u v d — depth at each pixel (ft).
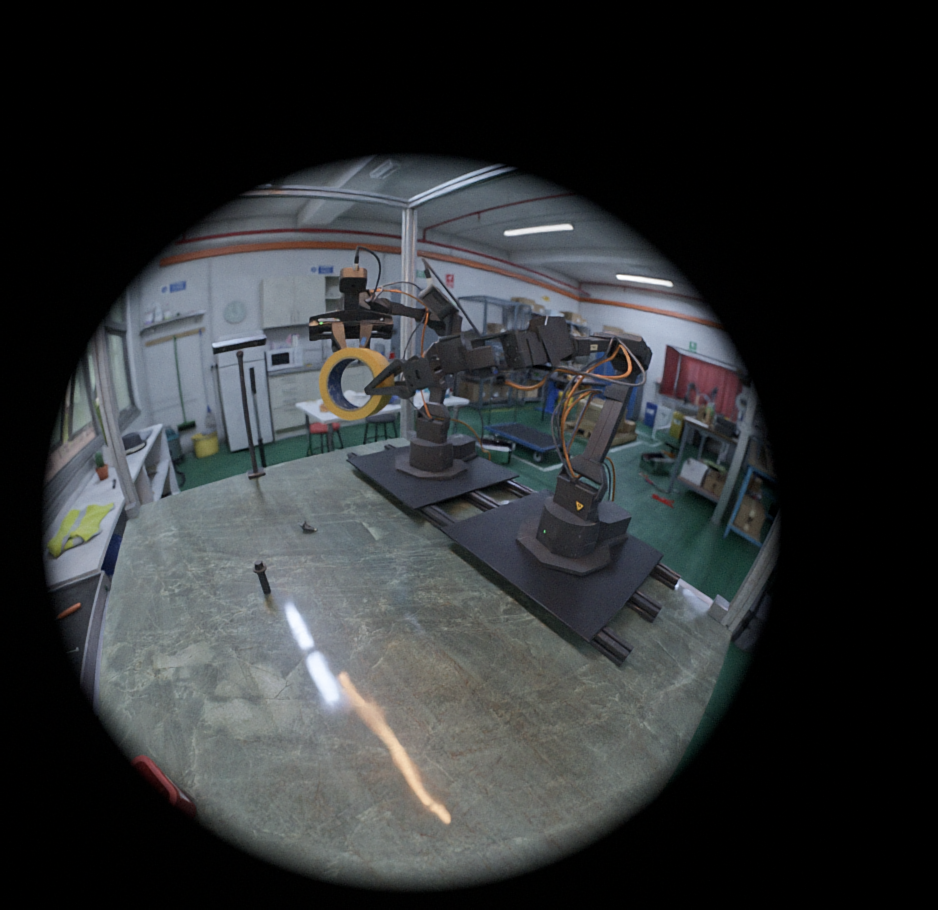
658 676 1.328
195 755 0.986
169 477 8.316
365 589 1.982
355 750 1.139
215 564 2.116
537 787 0.965
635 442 15.095
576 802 0.873
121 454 2.408
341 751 1.130
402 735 1.209
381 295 13.981
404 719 1.277
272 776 0.989
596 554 2.030
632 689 1.296
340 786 0.993
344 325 1.681
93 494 3.749
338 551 2.295
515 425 13.256
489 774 1.041
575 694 1.330
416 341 16.278
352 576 2.079
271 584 1.982
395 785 1.012
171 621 1.626
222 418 12.778
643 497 9.374
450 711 1.310
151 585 1.865
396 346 15.851
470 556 2.268
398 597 1.930
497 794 0.961
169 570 2.019
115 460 2.386
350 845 0.779
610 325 19.717
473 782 1.016
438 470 3.116
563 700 1.311
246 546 2.312
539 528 2.135
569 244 12.064
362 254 12.333
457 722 1.261
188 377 11.154
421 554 2.283
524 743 1.149
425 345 16.669
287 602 1.859
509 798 0.940
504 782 1.004
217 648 1.518
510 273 16.572
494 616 1.799
